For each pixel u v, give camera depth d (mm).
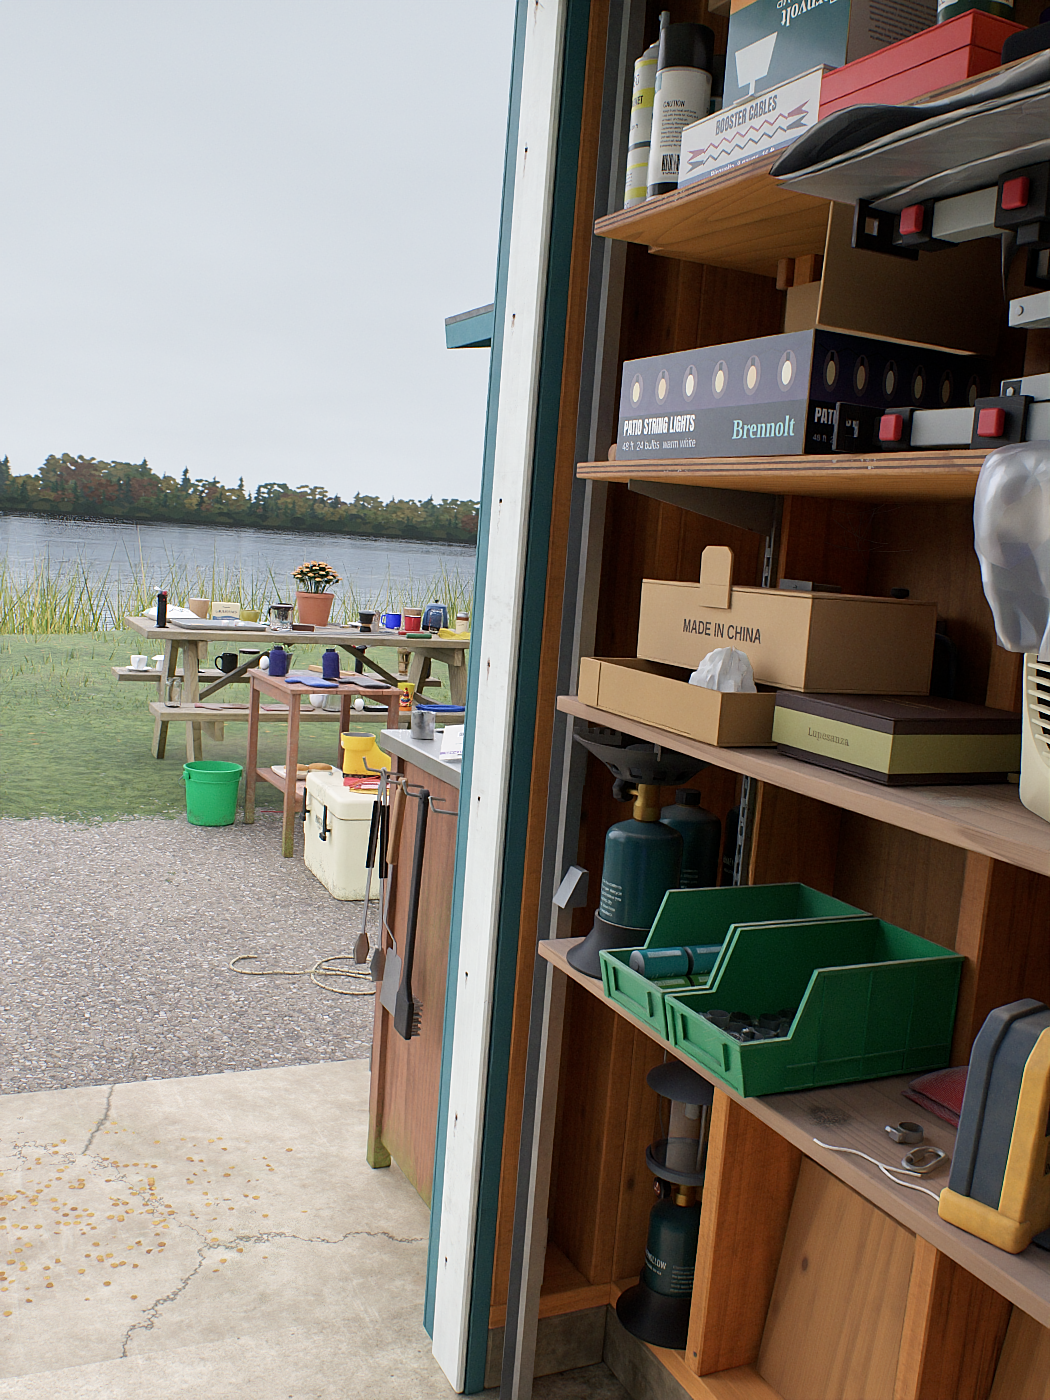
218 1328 2046
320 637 6165
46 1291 2103
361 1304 2145
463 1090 1919
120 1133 2671
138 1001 3402
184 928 4031
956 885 1549
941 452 1042
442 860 2320
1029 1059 996
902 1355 1415
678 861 1591
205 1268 2211
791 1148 1796
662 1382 1872
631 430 1503
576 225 1724
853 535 1682
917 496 1409
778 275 1636
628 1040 1957
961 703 1311
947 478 1087
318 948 3944
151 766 6516
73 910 4118
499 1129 1884
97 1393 1865
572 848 1769
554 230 1713
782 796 1696
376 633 6435
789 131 1258
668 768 1528
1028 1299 942
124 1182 2475
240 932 4037
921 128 915
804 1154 1804
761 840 1692
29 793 5706
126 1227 2318
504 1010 1858
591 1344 2016
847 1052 1295
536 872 1845
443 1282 1983
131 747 6987
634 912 1577
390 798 2535
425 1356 2019
